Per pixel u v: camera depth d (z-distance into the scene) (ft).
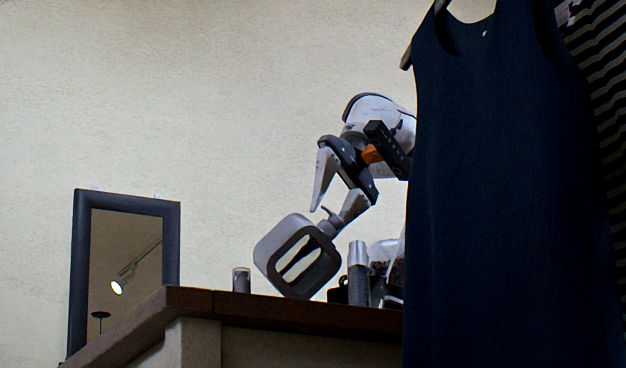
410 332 6.691
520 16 6.358
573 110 5.946
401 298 8.075
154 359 7.569
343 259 15.853
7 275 14.463
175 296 7.018
